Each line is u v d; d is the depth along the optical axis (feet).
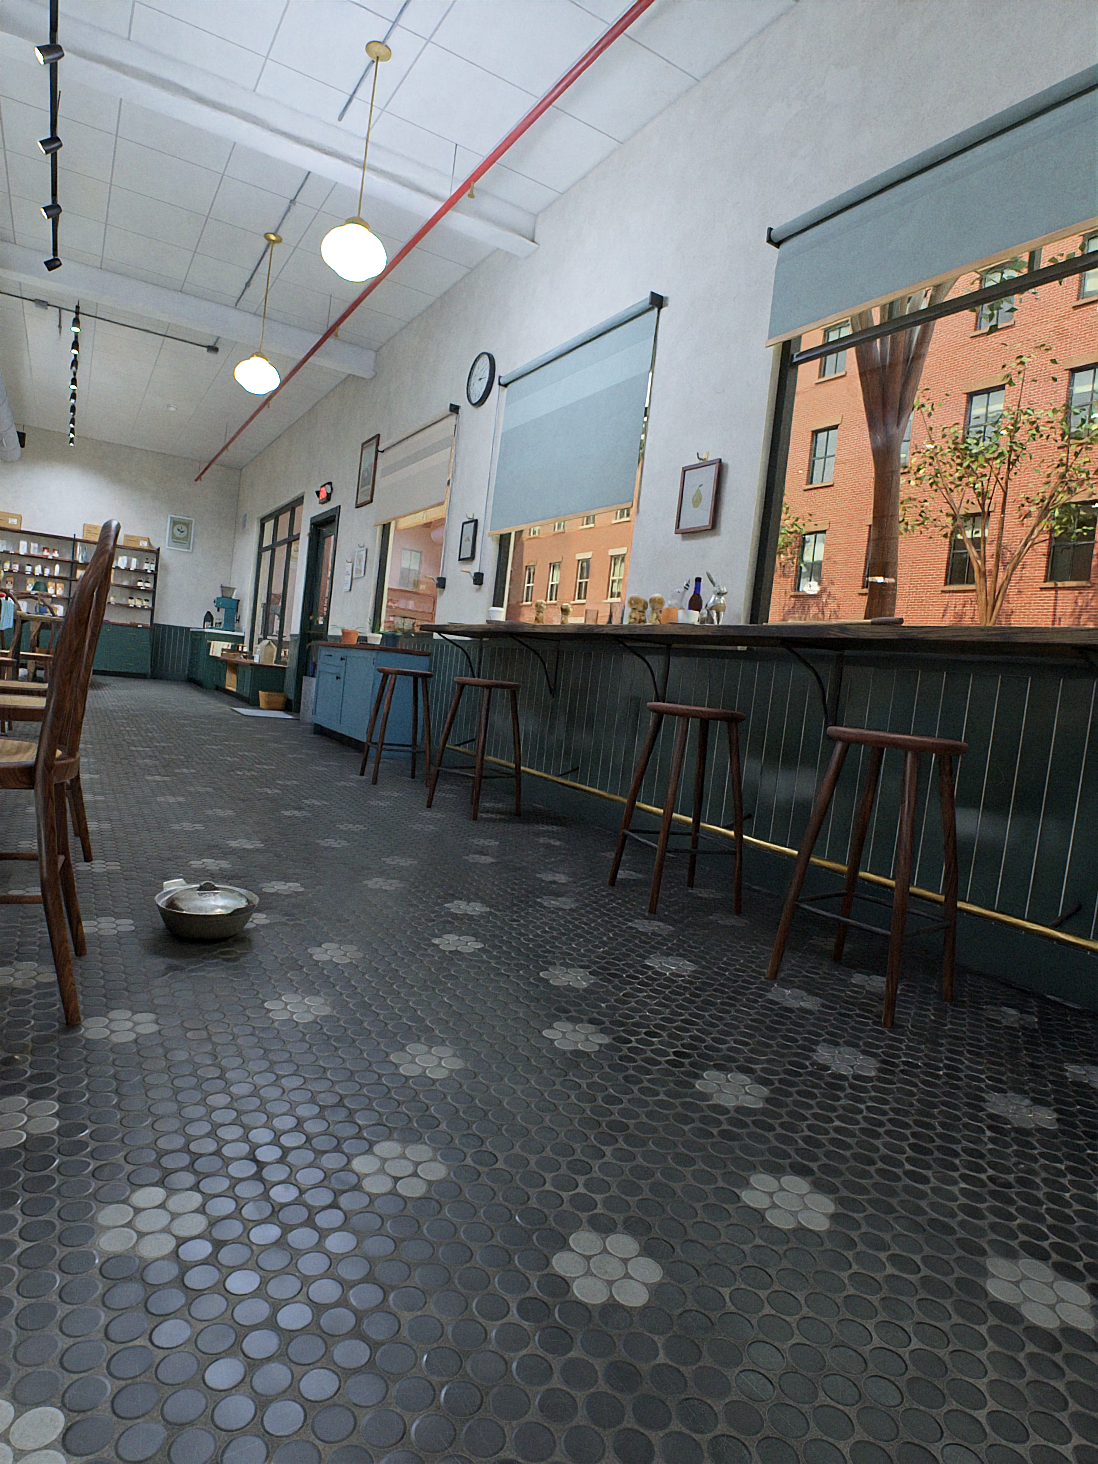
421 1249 3.084
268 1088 4.122
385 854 9.528
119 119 14.217
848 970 7.107
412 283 19.803
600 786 13.030
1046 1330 2.940
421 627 16.674
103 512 40.021
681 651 11.533
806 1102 4.612
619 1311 2.873
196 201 16.869
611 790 12.770
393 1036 4.887
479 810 13.310
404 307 21.227
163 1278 2.763
